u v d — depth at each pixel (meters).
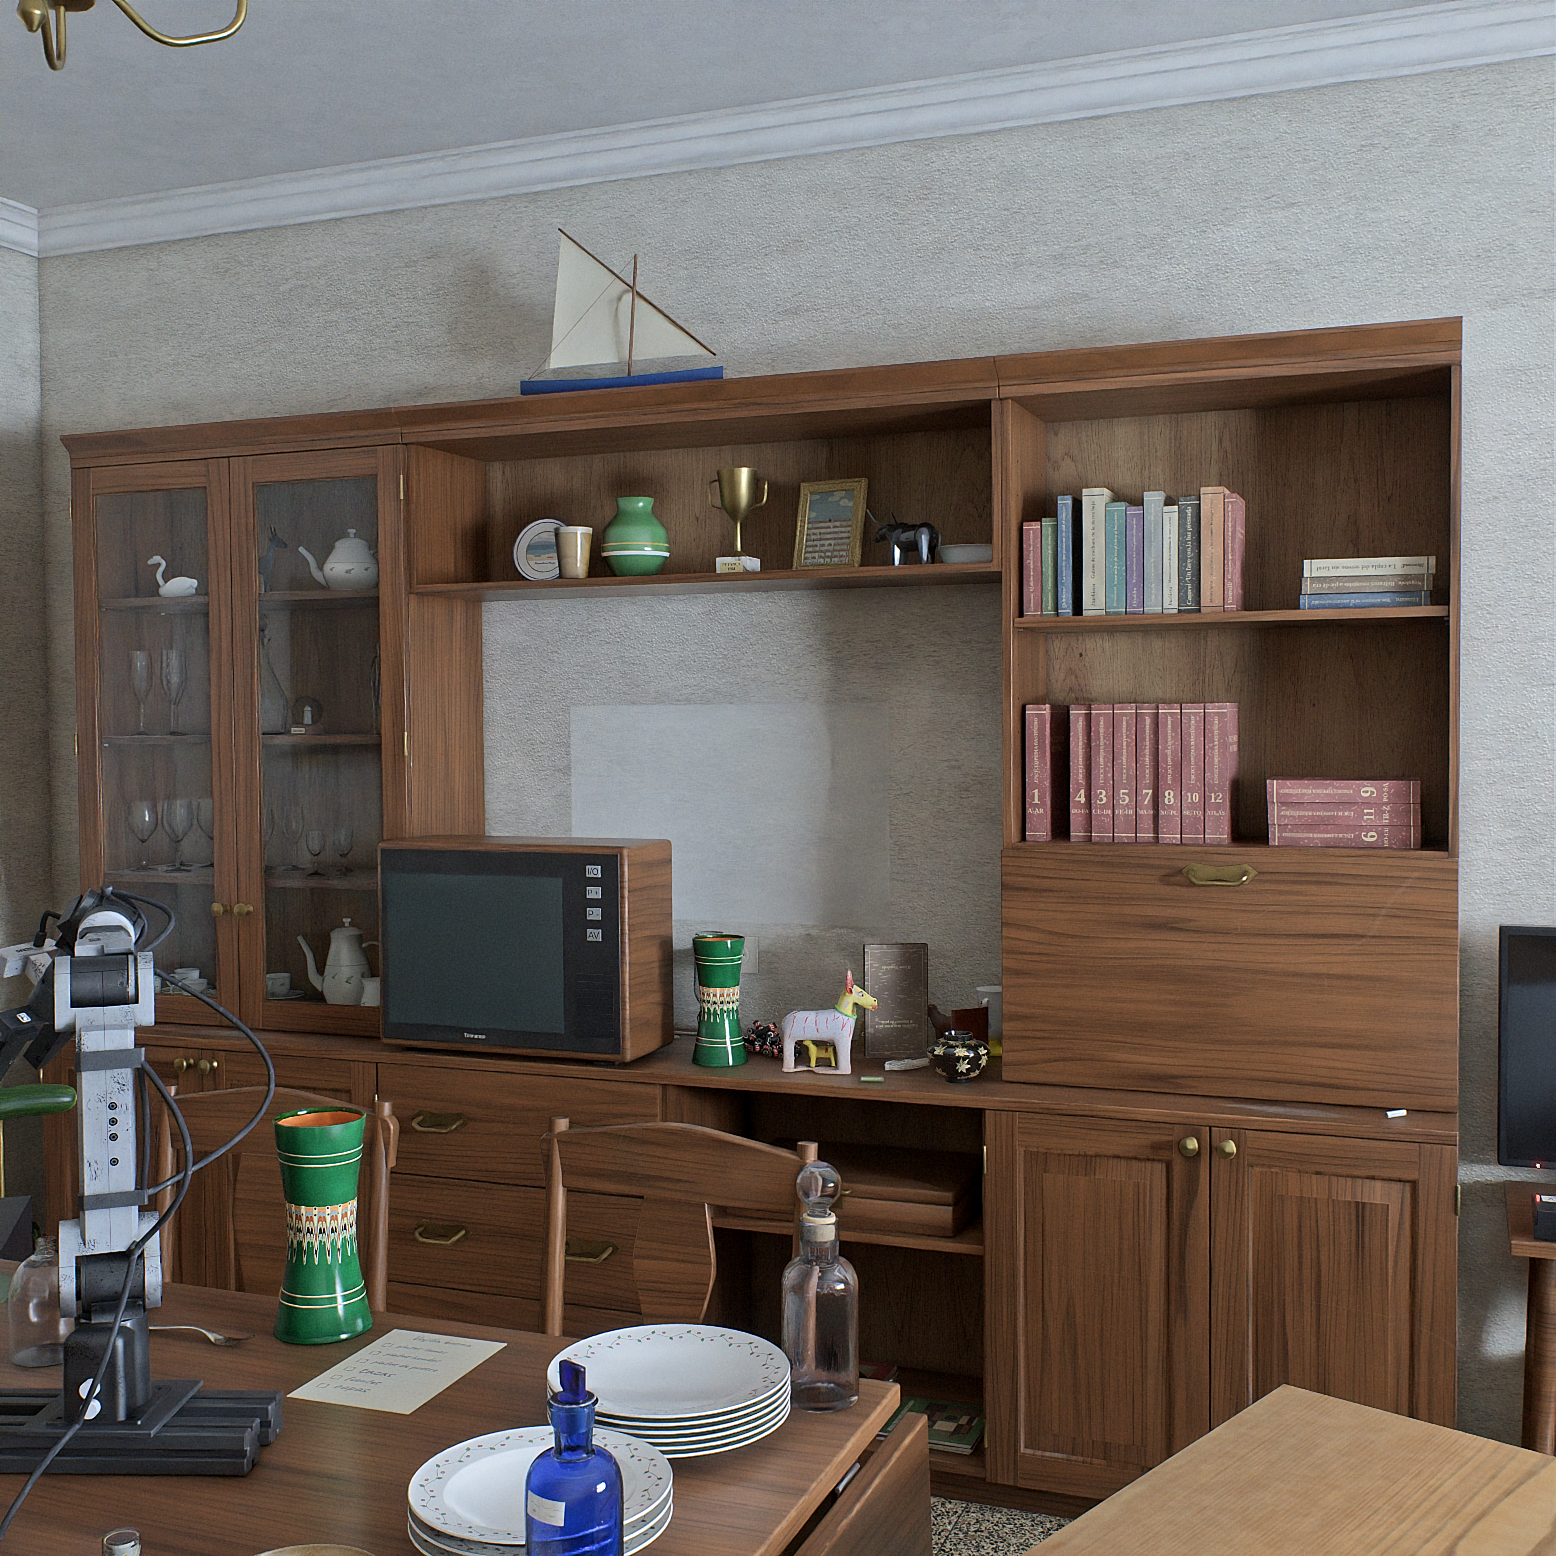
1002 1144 3.141
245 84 3.496
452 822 3.896
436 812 3.835
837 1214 3.313
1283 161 3.339
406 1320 2.063
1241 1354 3.000
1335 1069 3.050
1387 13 3.178
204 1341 1.999
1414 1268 2.895
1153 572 3.207
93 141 3.832
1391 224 3.273
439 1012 3.561
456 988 3.544
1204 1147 3.010
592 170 3.837
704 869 3.838
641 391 3.457
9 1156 4.386
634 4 3.119
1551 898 3.215
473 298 3.997
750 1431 1.669
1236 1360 3.003
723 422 3.469
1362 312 3.297
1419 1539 1.447
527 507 3.949
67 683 4.473
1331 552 3.320
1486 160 3.209
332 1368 1.911
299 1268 2.000
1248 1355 2.997
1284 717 3.362
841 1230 3.288
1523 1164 3.046
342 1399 1.824
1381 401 3.277
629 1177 2.260
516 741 3.999
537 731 3.978
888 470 3.635
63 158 3.946
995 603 3.577
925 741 3.642
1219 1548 1.434
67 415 4.441
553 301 3.922
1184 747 3.215
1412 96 3.251
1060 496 3.263
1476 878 3.261
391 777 3.739
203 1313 2.094
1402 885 2.999
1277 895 3.075
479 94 3.563
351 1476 1.640
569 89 3.539
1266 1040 3.091
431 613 3.812
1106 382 3.151
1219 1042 3.121
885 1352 3.709
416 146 3.884
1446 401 3.236
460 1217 3.564
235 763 3.893
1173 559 3.197
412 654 3.743
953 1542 3.094
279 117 3.689
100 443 3.972
